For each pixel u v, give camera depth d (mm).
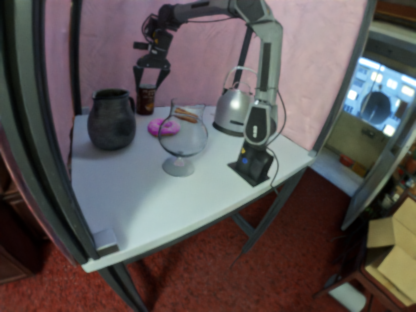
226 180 391
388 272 431
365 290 827
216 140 563
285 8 589
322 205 1719
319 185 2092
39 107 72
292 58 651
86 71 486
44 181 100
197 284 854
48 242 772
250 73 867
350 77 457
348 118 3123
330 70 533
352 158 3203
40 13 54
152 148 440
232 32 733
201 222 290
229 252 1081
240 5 264
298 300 810
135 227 239
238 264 1011
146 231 239
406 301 364
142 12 477
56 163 97
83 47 431
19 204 546
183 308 719
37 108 71
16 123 66
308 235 1310
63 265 704
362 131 2888
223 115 598
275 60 292
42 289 541
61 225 121
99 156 361
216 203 323
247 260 1046
